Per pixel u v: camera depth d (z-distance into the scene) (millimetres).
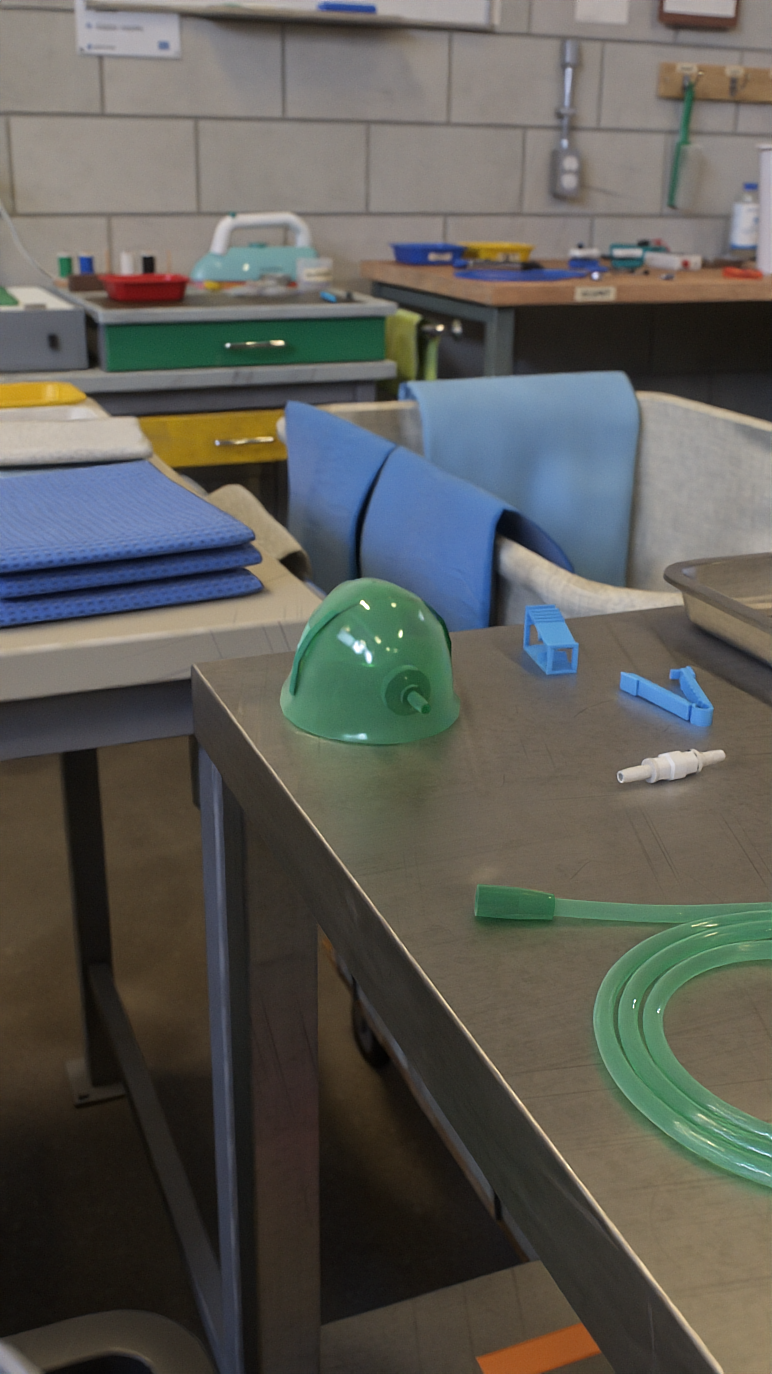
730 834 506
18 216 2779
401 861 483
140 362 2367
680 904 457
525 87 3088
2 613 714
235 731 602
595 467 1626
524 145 3140
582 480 1615
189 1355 274
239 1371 970
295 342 2461
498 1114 371
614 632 727
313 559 1314
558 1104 358
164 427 2424
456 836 502
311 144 2950
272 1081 717
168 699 772
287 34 2850
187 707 778
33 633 712
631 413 1638
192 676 673
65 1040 1767
